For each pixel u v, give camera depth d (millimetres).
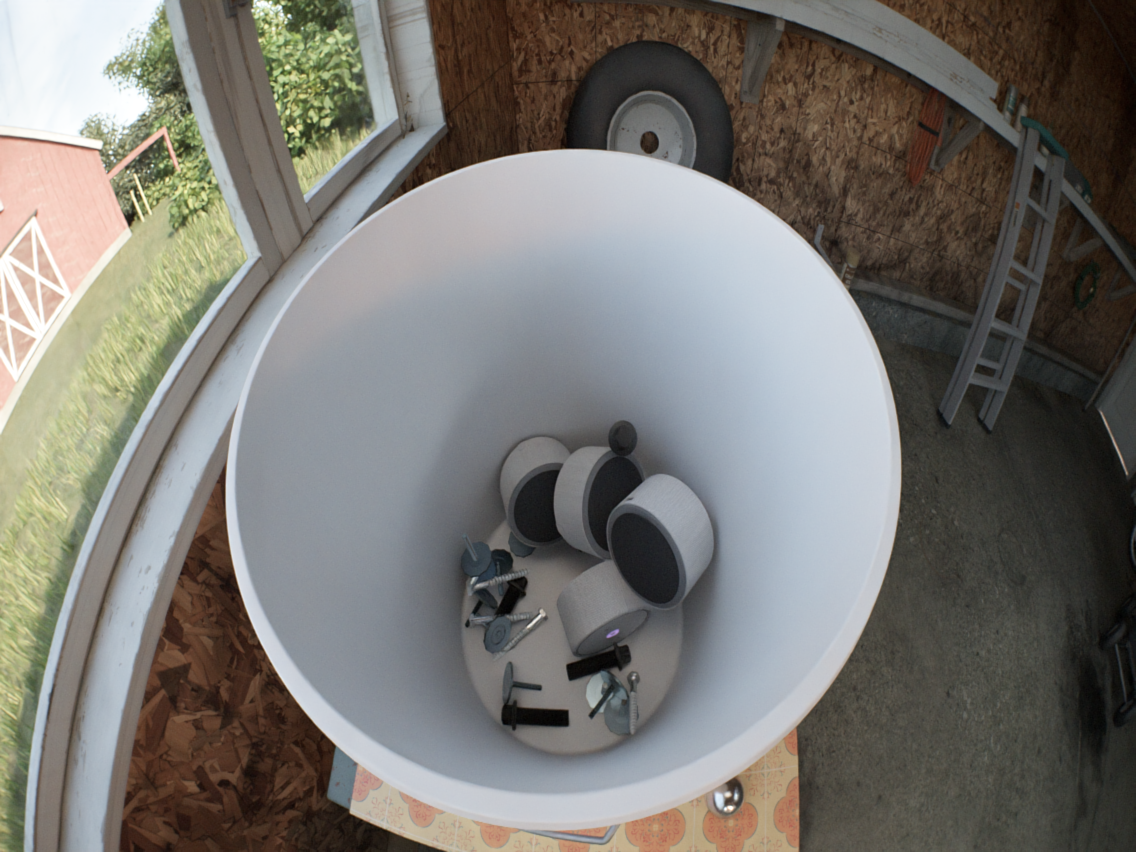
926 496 1400
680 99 1342
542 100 1600
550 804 68
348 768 343
